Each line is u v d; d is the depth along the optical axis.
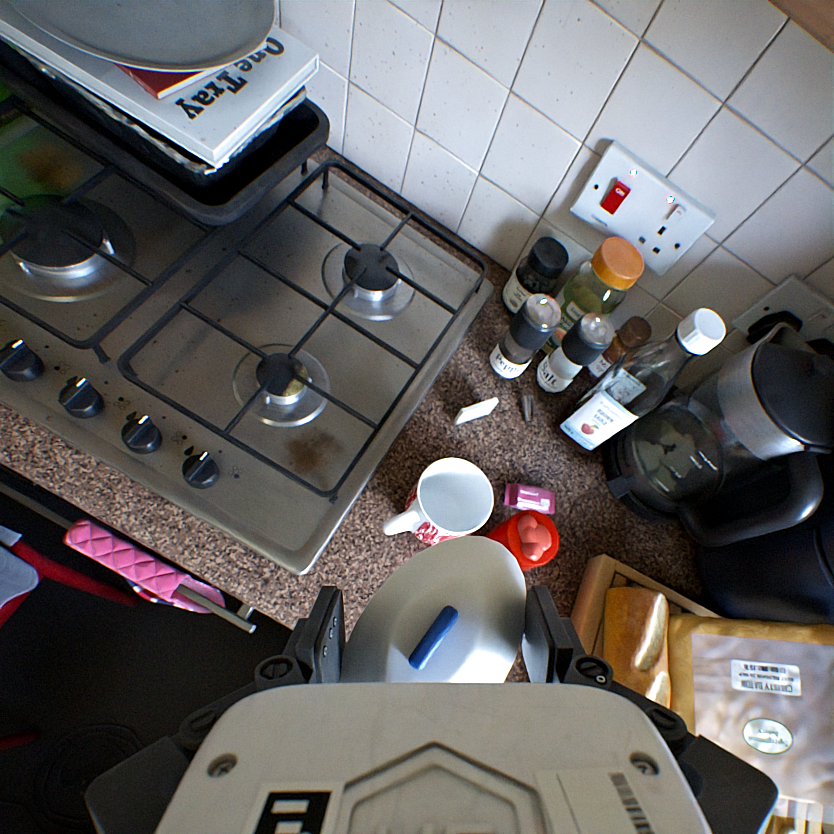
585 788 0.086
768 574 0.541
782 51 0.410
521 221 0.647
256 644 1.306
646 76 0.465
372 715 0.101
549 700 0.106
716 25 0.416
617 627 0.530
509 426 0.645
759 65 0.423
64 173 0.564
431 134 0.608
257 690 0.135
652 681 0.498
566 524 0.627
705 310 0.457
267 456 0.539
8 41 0.461
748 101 0.446
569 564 0.611
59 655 1.177
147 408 0.517
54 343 0.509
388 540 0.554
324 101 0.638
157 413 0.518
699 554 0.650
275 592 0.504
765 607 0.565
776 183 0.486
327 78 0.611
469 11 0.488
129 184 0.584
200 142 0.466
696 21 0.419
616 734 0.098
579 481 0.651
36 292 0.516
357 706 0.104
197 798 0.085
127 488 0.492
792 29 0.397
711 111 0.464
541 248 0.616
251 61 0.512
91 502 0.479
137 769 0.114
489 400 0.602
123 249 0.556
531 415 0.647
